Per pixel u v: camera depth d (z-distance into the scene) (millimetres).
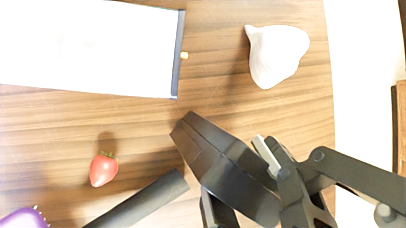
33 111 180
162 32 200
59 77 168
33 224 148
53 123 186
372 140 1300
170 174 204
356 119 1254
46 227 155
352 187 82
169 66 200
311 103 285
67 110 191
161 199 189
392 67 1413
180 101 229
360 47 1302
